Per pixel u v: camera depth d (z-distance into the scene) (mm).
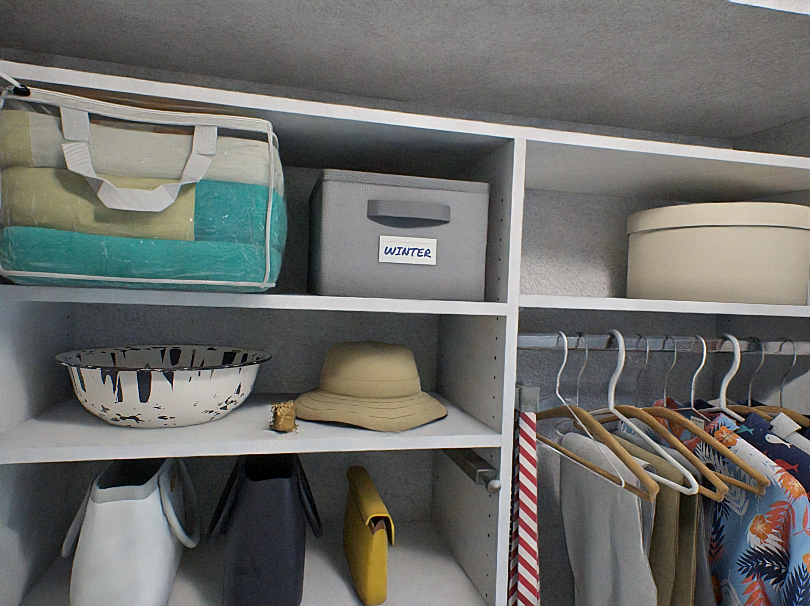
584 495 1032
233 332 1113
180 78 1079
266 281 743
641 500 933
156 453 751
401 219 858
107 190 652
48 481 952
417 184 860
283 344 1136
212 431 821
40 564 938
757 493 831
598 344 983
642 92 1086
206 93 755
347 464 1174
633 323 1329
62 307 978
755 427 973
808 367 1152
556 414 1041
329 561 1020
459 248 881
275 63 1014
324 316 1155
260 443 783
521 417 913
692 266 1041
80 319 1048
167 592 848
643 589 873
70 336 1023
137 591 774
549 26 836
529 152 944
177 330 1088
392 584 950
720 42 872
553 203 1273
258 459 1073
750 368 1284
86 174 647
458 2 777
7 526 811
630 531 898
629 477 905
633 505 892
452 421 943
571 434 1111
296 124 837
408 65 996
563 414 1017
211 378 818
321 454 1160
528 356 1267
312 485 1157
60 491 1010
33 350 867
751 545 888
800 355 1169
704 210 1026
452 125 838
